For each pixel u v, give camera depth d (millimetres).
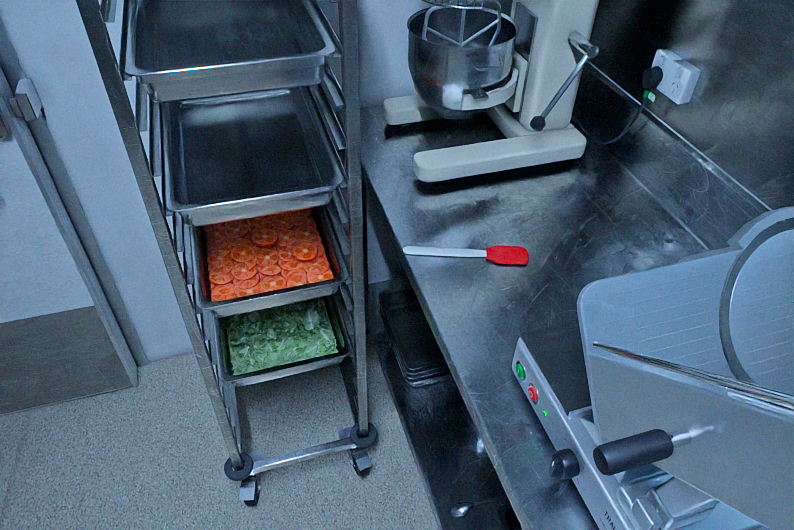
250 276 1351
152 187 1005
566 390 885
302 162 1290
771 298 768
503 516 1424
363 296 1337
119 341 1918
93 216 1688
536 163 1449
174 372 2104
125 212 1710
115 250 1784
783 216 764
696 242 1281
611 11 1457
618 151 1497
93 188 1632
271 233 1450
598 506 794
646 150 1395
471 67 1285
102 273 1810
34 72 1397
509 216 1336
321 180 1238
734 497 510
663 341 731
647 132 1380
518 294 1157
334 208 1352
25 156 1415
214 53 1090
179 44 1116
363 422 1681
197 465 1849
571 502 854
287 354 1523
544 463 898
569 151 1455
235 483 1808
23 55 1366
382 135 1580
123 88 887
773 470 462
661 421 589
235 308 1283
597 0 1294
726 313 752
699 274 740
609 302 712
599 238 1285
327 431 1943
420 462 1631
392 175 1445
